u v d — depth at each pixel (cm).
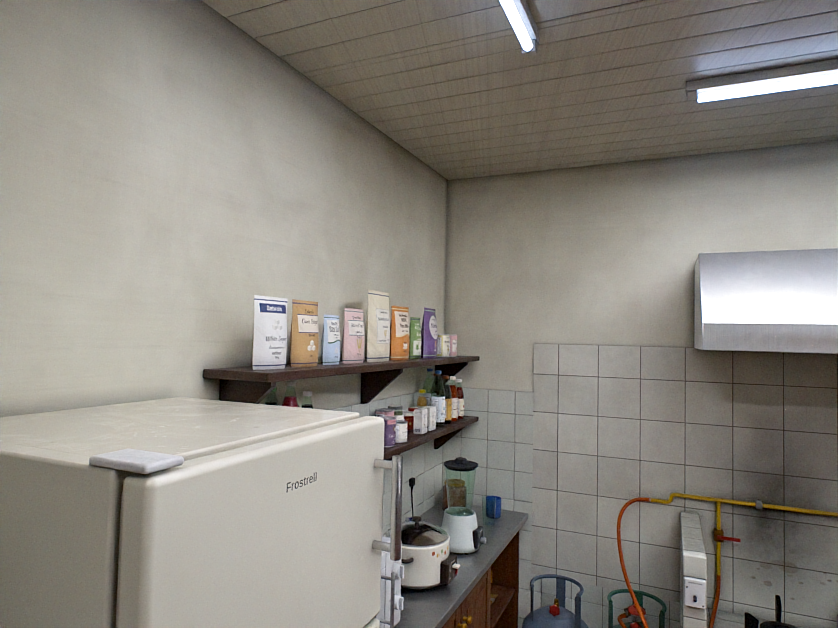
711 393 264.6
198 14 153.7
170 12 145.1
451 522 241.4
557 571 290.0
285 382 189.1
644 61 182.8
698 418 266.4
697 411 266.7
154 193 140.8
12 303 110.4
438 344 282.9
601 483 283.0
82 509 69.6
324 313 210.4
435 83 202.1
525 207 306.7
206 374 154.3
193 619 71.1
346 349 201.6
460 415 293.3
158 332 142.0
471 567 226.1
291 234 191.8
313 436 95.9
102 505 68.2
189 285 151.1
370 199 242.5
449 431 266.2
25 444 81.4
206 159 156.5
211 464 74.4
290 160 191.2
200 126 154.5
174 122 146.4
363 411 236.3
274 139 183.4
